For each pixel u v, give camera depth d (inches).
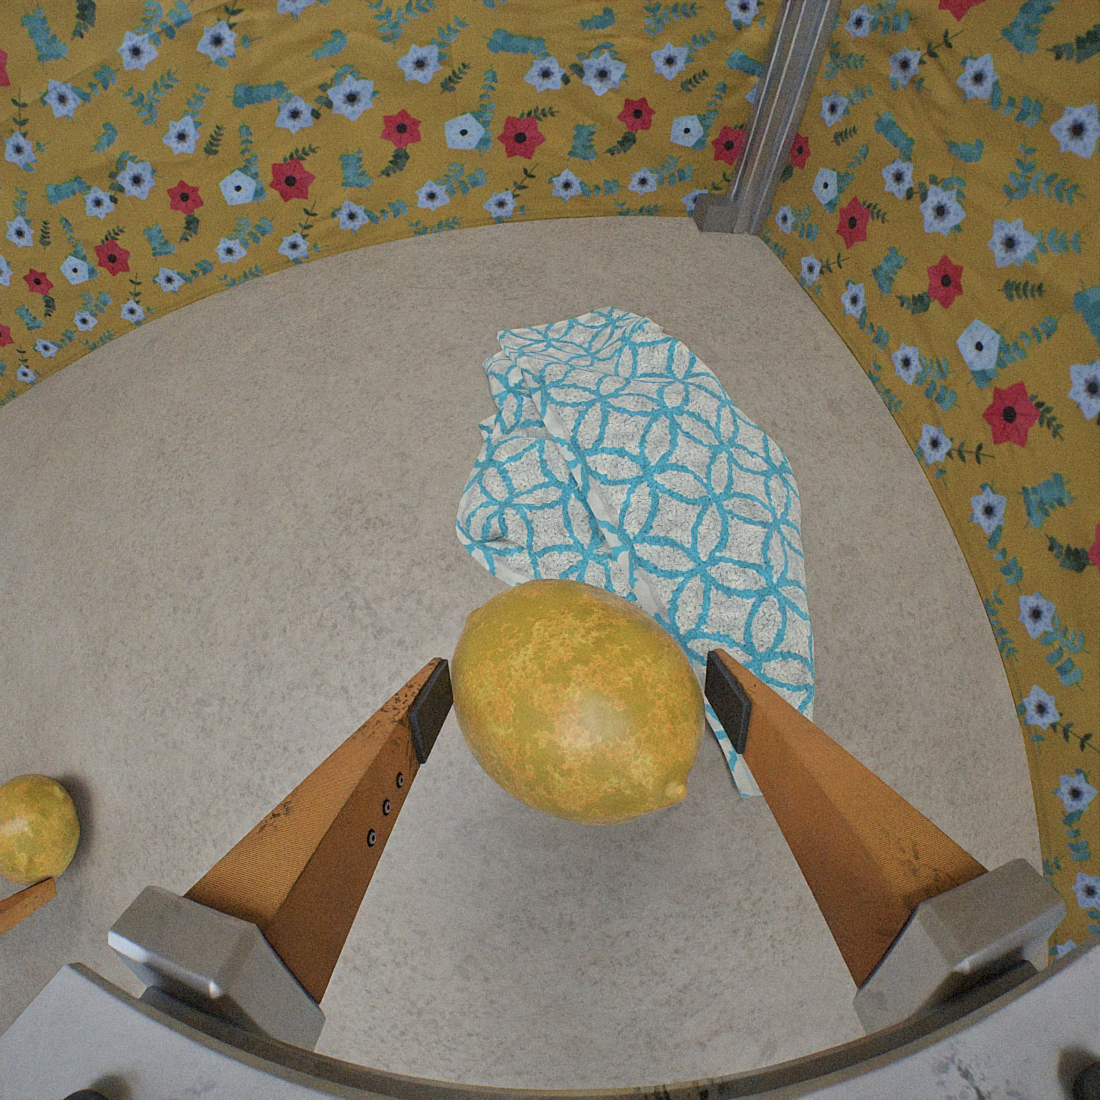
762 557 8.89
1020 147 4.96
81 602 9.39
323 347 13.23
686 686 4.61
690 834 8.35
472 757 8.85
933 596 10.64
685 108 12.38
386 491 11.15
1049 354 6.81
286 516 10.78
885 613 10.40
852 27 7.03
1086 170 3.74
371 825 2.88
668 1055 6.18
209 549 10.32
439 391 12.49
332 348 13.21
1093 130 3.09
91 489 10.91
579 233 16.26
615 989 6.93
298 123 9.94
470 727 4.86
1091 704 6.65
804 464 12.07
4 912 3.41
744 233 17.30
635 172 15.09
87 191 7.87
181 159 9.05
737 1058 6.04
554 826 8.37
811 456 12.21
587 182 15.30
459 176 13.98
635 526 9.37
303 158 11.26
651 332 11.21
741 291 15.22
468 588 10.27
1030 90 3.82
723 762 8.96
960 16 4.00
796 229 14.83
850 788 2.44
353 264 15.21
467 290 14.42
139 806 7.51
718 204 15.79
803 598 9.03
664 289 14.88
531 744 4.24
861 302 13.02
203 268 13.54
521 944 7.32
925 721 9.27
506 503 10.04
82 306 11.72
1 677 8.01
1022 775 8.50
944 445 11.28
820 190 12.62
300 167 11.55
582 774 4.04
